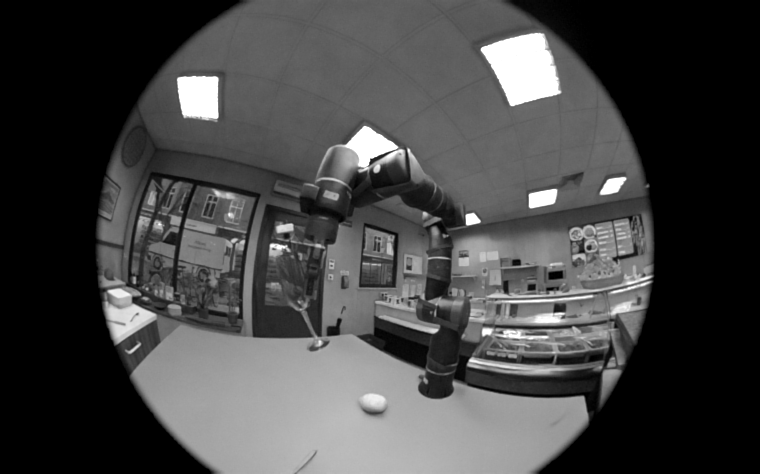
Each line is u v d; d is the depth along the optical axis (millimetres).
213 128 851
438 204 465
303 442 160
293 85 746
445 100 878
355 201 433
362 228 2931
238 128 1024
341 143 1539
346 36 385
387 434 237
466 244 3842
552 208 1910
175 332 289
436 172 1924
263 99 793
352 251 2746
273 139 1347
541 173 1261
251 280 1685
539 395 397
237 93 603
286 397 335
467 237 3847
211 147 1115
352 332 2538
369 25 302
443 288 570
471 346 1426
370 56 568
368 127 1233
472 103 821
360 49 505
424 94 864
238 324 1338
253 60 362
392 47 480
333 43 433
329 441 188
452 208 533
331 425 257
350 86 841
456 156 1547
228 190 1551
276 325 1814
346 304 2548
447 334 467
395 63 618
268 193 1928
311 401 354
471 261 3653
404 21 252
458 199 2542
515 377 579
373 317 2855
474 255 3613
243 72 425
